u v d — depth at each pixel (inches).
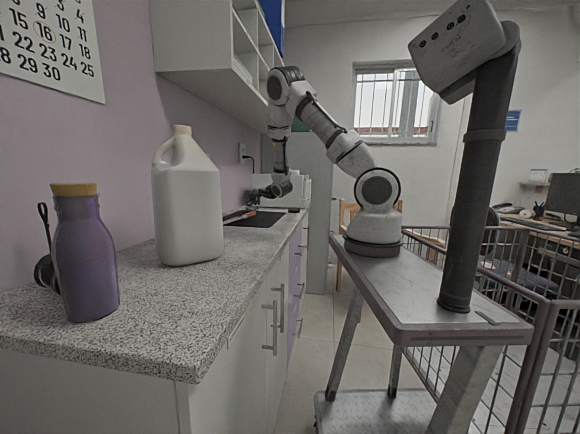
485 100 12.50
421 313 14.42
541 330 13.85
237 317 15.36
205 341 12.27
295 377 47.71
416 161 92.98
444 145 90.22
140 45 27.09
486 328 13.21
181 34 27.95
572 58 78.70
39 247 18.64
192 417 12.03
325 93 93.52
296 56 92.58
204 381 13.07
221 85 33.47
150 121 29.19
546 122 83.42
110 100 23.85
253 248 27.34
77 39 20.36
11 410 14.08
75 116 20.71
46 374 12.88
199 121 39.79
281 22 48.00
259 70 42.89
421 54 12.52
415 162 93.11
